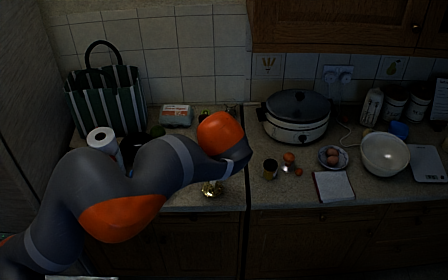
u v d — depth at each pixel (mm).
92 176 693
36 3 1340
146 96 1767
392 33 1153
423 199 1395
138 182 751
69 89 1567
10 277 803
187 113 1664
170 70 1658
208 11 1445
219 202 1408
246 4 1398
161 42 1551
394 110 1606
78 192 686
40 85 1417
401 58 1582
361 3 1082
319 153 1520
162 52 1588
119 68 1596
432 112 1634
